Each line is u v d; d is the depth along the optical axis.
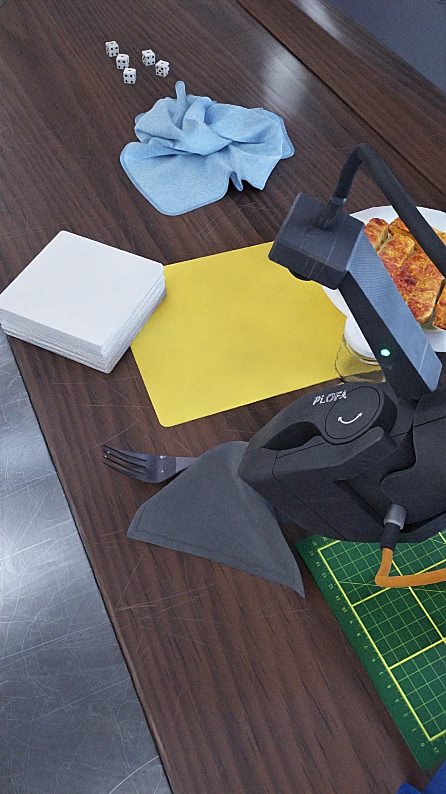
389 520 0.353
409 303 0.621
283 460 0.377
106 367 0.608
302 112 0.917
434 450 0.321
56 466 0.556
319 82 0.970
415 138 0.858
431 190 0.818
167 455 0.566
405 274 0.654
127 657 0.464
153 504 0.524
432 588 0.501
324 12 1.041
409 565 0.511
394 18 1.653
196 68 0.980
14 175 0.800
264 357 0.636
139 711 0.467
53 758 0.448
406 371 0.334
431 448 0.322
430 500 0.340
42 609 0.508
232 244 0.739
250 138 0.838
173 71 0.971
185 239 0.741
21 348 0.632
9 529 0.548
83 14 1.071
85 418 0.586
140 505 0.535
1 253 0.714
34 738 0.454
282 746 0.433
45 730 0.458
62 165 0.817
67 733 0.457
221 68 0.983
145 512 0.523
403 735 0.438
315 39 1.007
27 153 0.829
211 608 0.486
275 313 0.673
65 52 0.992
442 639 0.478
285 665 0.464
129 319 0.619
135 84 0.944
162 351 0.635
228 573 0.503
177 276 0.700
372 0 1.651
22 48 0.993
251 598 0.492
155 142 0.834
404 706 0.449
